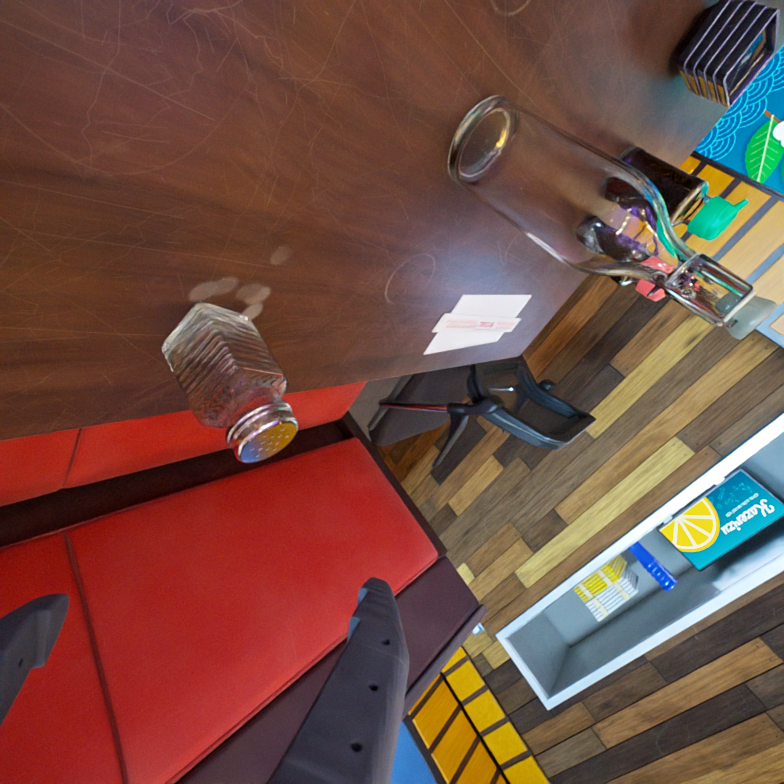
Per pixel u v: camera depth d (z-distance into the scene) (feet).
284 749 1.951
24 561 1.899
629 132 1.604
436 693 7.830
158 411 1.002
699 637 5.662
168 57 0.560
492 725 7.532
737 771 5.412
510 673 7.354
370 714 0.208
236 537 2.481
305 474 3.115
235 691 1.937
